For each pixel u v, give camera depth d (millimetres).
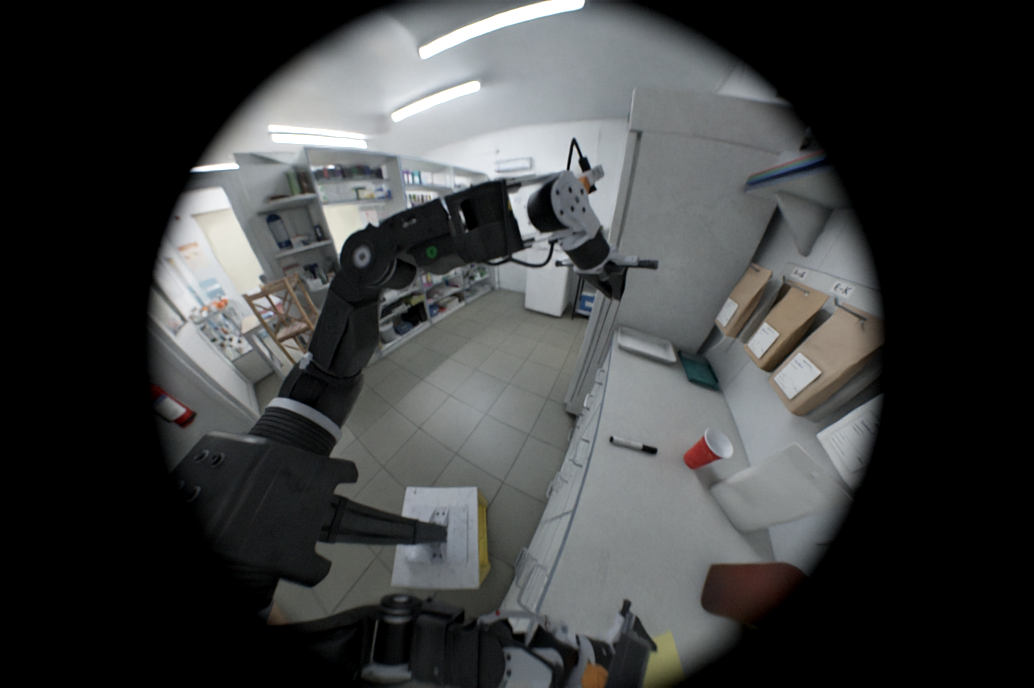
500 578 680
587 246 207
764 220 378
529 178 159
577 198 165
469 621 148
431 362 1999
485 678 80
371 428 1326
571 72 864
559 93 1145
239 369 1349
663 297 735
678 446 416
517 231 178
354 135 1480
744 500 232
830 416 180
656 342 794
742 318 411
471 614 542
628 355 733
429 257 161
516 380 1824
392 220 143
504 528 882
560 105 1338
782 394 251
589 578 226
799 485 153
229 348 1337
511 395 1678
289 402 149
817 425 202
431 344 2261
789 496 162
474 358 2069
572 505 419
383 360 2001
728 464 352
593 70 809
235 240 1679
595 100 1174
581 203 167
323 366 178
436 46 583
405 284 215
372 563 652
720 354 638
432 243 157
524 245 196
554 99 1246
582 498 343
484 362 2020
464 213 170
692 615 148
